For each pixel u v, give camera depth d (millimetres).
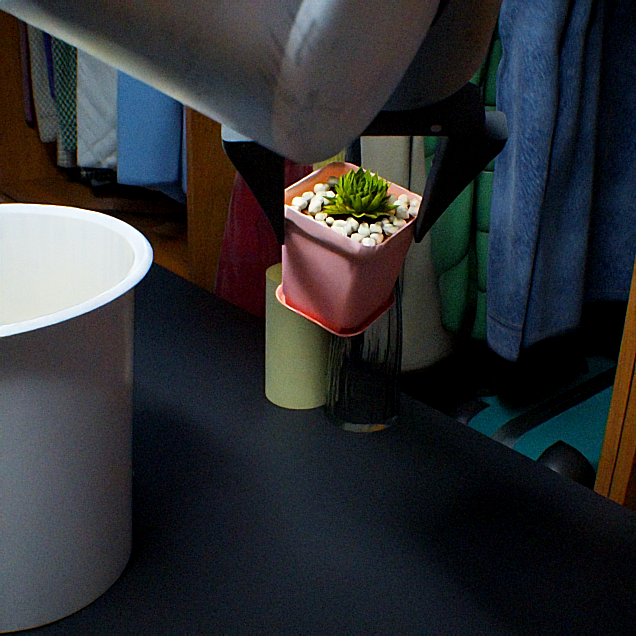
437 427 957
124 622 670
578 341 1608
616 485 905
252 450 905
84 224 740
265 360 1090
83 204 1972
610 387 1299
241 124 240
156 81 246
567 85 950
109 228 720
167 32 222
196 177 1393
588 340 1590
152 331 1155
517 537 784
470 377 1603
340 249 569
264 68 215
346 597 708
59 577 648
